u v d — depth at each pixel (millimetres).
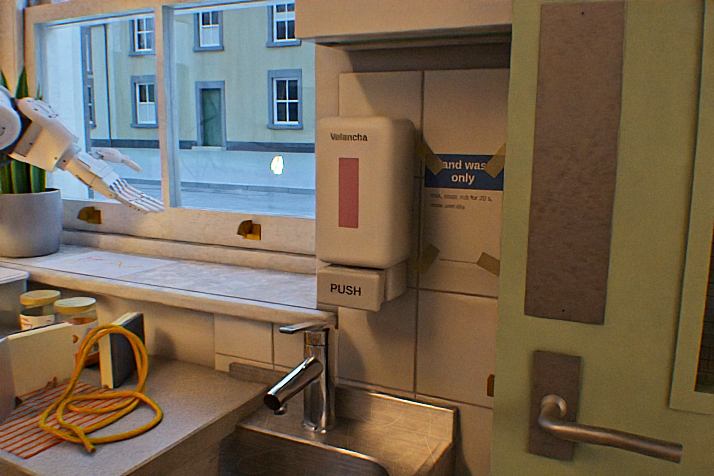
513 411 665
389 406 903
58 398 906
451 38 763
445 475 847
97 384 988
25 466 736
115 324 1009
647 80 561
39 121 1078
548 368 635
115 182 1159
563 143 599
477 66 795
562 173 604
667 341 589
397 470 797
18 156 1097
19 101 1094
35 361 949
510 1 645
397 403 896
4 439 798
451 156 818
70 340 991
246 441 915
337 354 947
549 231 618
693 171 557
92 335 963
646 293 590
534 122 609
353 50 866
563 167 603
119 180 1178
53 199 1330
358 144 771
